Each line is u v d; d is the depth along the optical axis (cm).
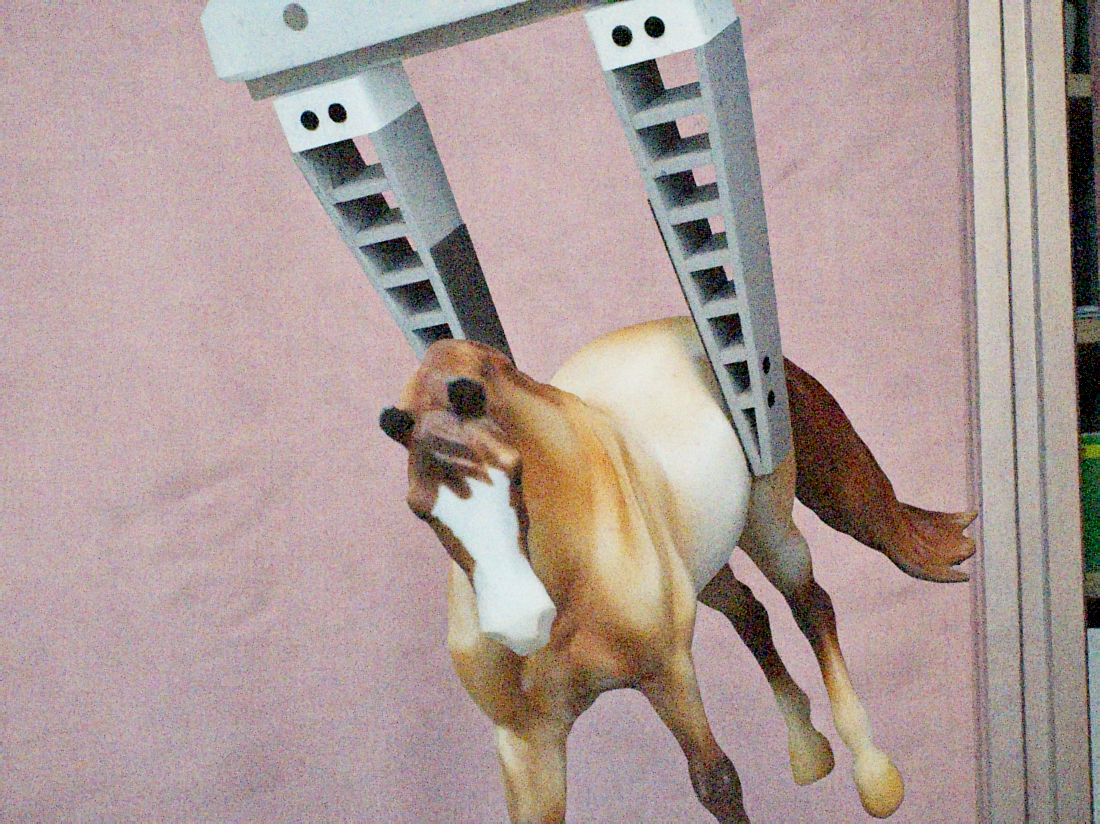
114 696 100.1
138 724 99.6
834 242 102.1
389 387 101.4
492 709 47.1
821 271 102.0
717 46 47.8
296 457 102.1
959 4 100.6
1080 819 92.4
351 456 101.3
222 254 103.1
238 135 104.1
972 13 97.9
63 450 102.5
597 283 101.5
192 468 101.4
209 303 102.7
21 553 101.7
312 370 102.6
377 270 53.1
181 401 101.9
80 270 103.7
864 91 102.9
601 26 48.0
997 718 93.2
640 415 50.3
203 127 103.9
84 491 102.0
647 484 48.3
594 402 50.2
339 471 101.4
